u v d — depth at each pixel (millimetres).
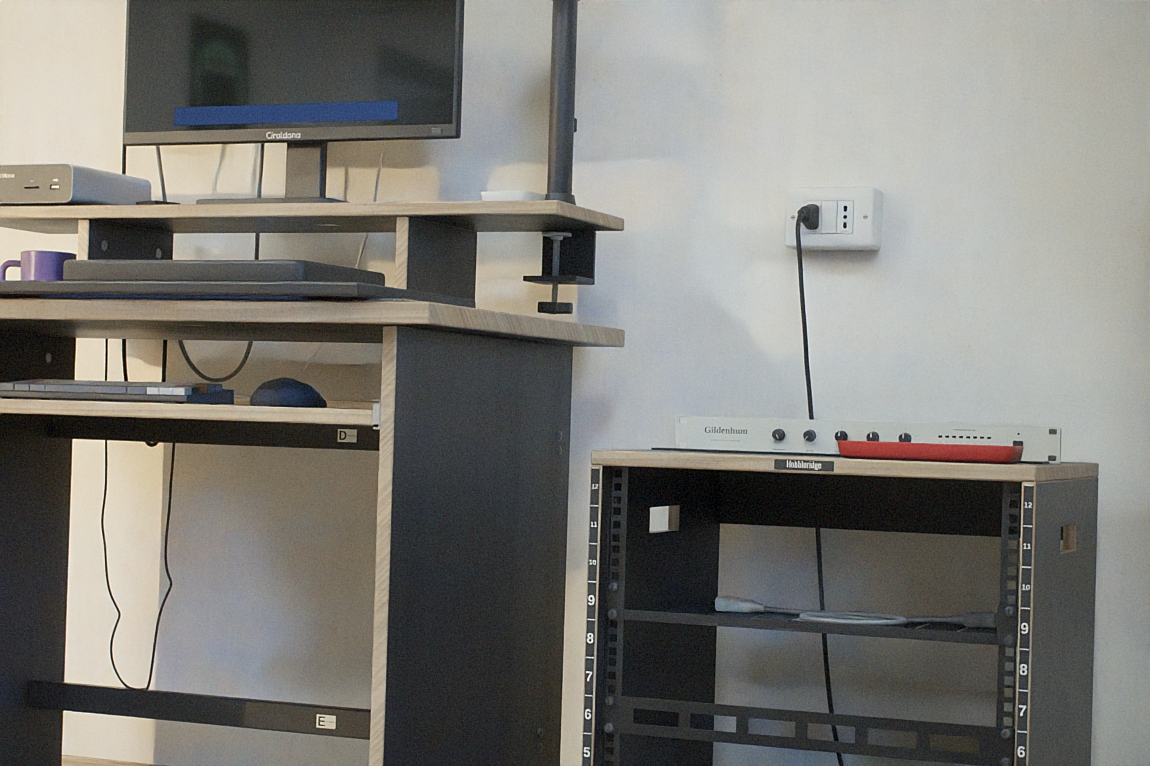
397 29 2961
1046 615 2408
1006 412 2890
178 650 3372
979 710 2893
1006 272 2894
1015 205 2892
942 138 2932
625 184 3107
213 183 3370
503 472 2764
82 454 3450
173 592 3378
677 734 2494
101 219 3044
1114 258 2841
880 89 2967
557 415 2927
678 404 3067
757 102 3034
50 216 3052
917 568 2930
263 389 2646
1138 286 2828
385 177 3255
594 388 3117
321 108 3003
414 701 2540
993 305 2900
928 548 2925
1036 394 2875
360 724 2984
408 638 2522
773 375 3015
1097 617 2837
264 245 3332
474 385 2676
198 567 3362
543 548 2892
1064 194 2868
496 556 2750
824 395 2986
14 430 3149
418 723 2551
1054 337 2868
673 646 2768
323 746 3270
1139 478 2821
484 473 2710
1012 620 2351
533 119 3164
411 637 2529
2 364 3119
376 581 2476
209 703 3077
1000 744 2353
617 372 3104
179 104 3092
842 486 2850
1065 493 2509
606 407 3109
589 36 3134
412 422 2519
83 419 3212
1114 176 2843
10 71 3522
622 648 2527
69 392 2755
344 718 2994
